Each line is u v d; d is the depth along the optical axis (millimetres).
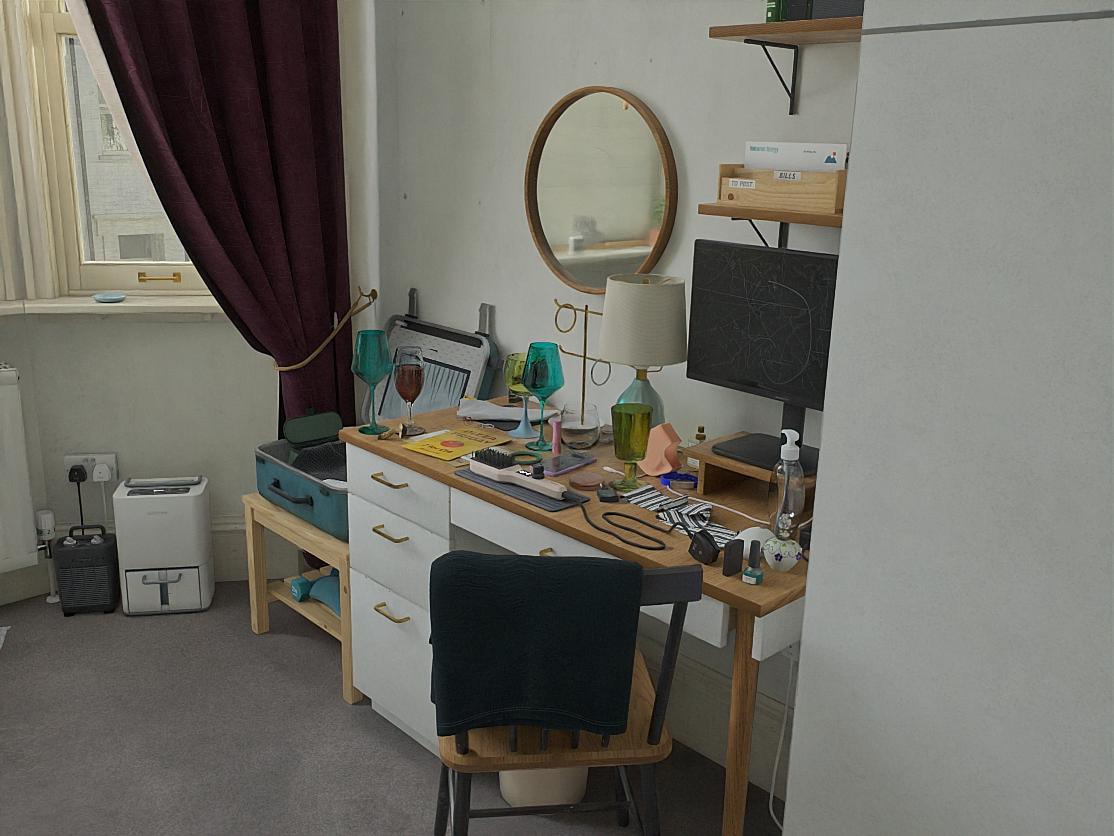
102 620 3029
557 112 2458
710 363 2071
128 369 3096
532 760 1667
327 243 3082
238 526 3271
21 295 2983
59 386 3072
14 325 2987
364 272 3214
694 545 1700
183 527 3005
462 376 2797
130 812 2195
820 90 1960
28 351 3028
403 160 2968
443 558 1499
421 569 2243
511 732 1657
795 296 1895
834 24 1696
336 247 3075
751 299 1970
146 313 2962
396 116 2957
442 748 1690
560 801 2210
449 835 2148
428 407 2878
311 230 2927
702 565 1687
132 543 2989
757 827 2200
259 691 2672
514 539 1985
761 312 1958
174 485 3050
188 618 3054
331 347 3078
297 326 2949
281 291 2899
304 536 2645
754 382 1997
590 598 1484
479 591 1463
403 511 2258
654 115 2259
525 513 1928
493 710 1479
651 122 2235
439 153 2841
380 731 2510
